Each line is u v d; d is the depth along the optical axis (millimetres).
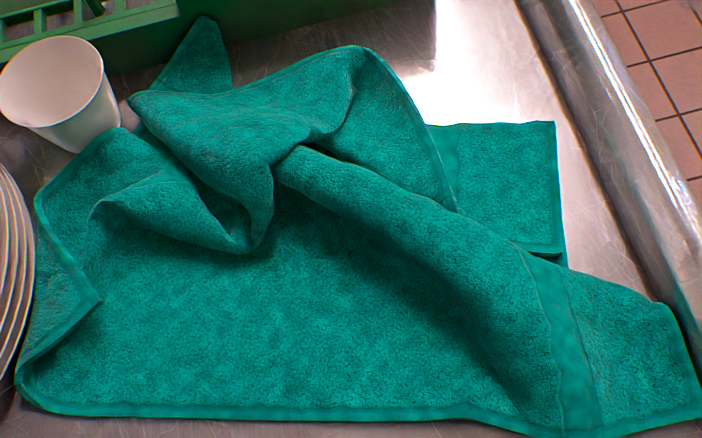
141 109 427
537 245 377
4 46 482
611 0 1531
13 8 403
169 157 421
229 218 402
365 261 389
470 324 355
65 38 417
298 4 455
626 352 348
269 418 358
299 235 402
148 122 418
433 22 465
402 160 402
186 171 409
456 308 362
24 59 418
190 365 375
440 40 458
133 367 378
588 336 342
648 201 354
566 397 326
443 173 382
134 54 462
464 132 415
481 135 413
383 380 358
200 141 383
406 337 367
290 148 372
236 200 393
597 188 398
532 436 343
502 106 430
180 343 381
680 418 335
